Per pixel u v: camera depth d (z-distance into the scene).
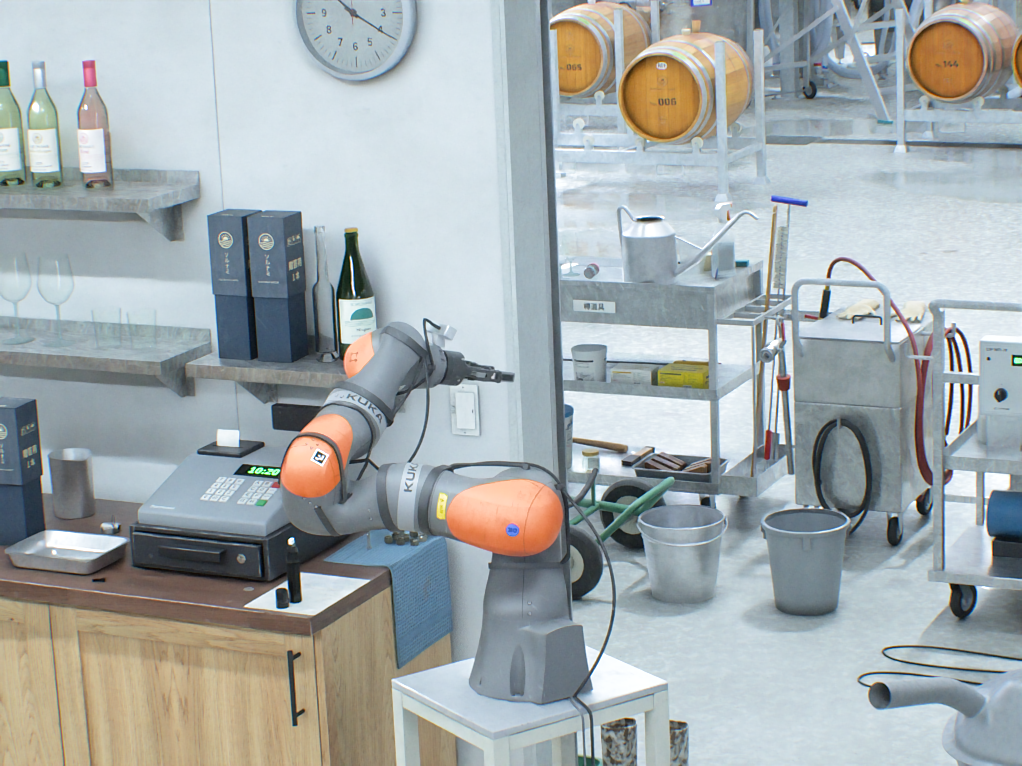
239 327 5.781
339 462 4.877
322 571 5.567
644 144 16.014
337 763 5.403
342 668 5.397
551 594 4.888
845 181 16.436
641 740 6.974
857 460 8.565
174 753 5.567
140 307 6.084
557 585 4.909
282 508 5.550
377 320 5.798
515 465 4.886
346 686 5.419
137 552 5.623
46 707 5.690
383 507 4.866
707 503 8.934
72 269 6.147
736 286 8.963
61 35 5.998
